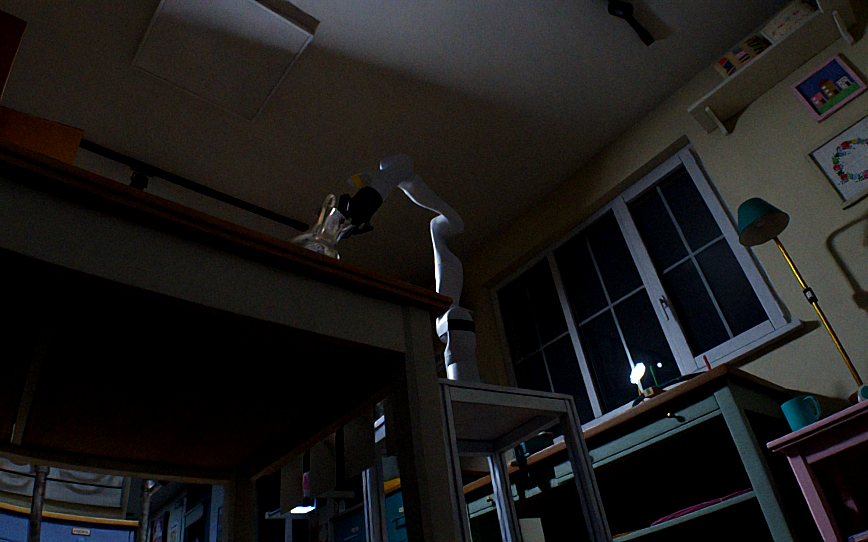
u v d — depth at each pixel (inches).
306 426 45.70
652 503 90.62
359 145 110.32
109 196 24.36
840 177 84.97
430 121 109.16
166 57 83.42
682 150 114.21
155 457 45.11
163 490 267.86
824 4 81.74
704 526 80.43
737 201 97.65
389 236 136.21
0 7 68.12
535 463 80.02
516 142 118.89
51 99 84.42
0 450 36.39
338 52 92.28
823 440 51.50
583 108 114.88
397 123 107.81
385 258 143.33
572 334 119.57
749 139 99.77
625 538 67.21
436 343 148.68
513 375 128.80
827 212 85.15
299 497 48.36
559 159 126.20
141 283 24.55
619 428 72.83
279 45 87.06
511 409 51.19
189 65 85.72
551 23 96.56
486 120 112.02
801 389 79.65
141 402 36.10
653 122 118.16
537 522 106.05
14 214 21.19
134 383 33.74
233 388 38.83
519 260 136.77
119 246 24.60
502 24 94.73
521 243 136.68
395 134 109.99
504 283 141.43
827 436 51.36
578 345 117.39
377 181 59.07
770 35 97.53
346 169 114.89
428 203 67.36
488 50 98.51
